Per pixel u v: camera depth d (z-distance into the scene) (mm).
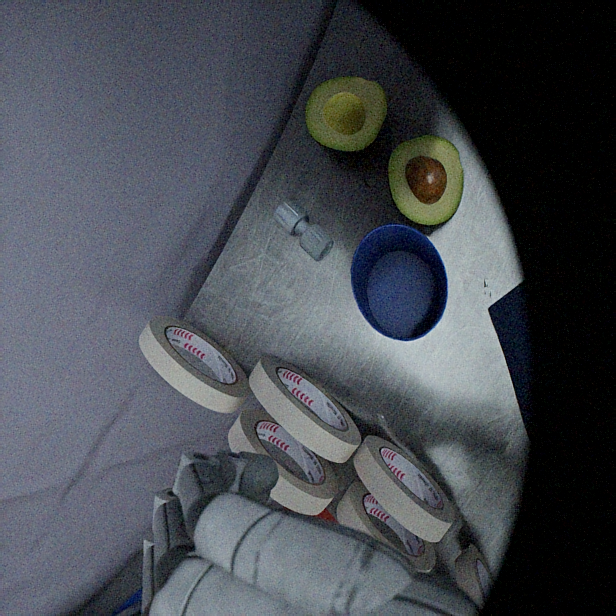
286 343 385
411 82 221
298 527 107
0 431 454
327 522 105
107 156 296
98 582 1386
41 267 337
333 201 326
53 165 279
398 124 251
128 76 254
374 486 244
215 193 392
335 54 275
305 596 95
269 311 395
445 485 260
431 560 225
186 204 379
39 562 840
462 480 246
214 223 424
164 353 366
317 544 99
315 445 280
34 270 335
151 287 436
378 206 292
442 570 252
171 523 171
